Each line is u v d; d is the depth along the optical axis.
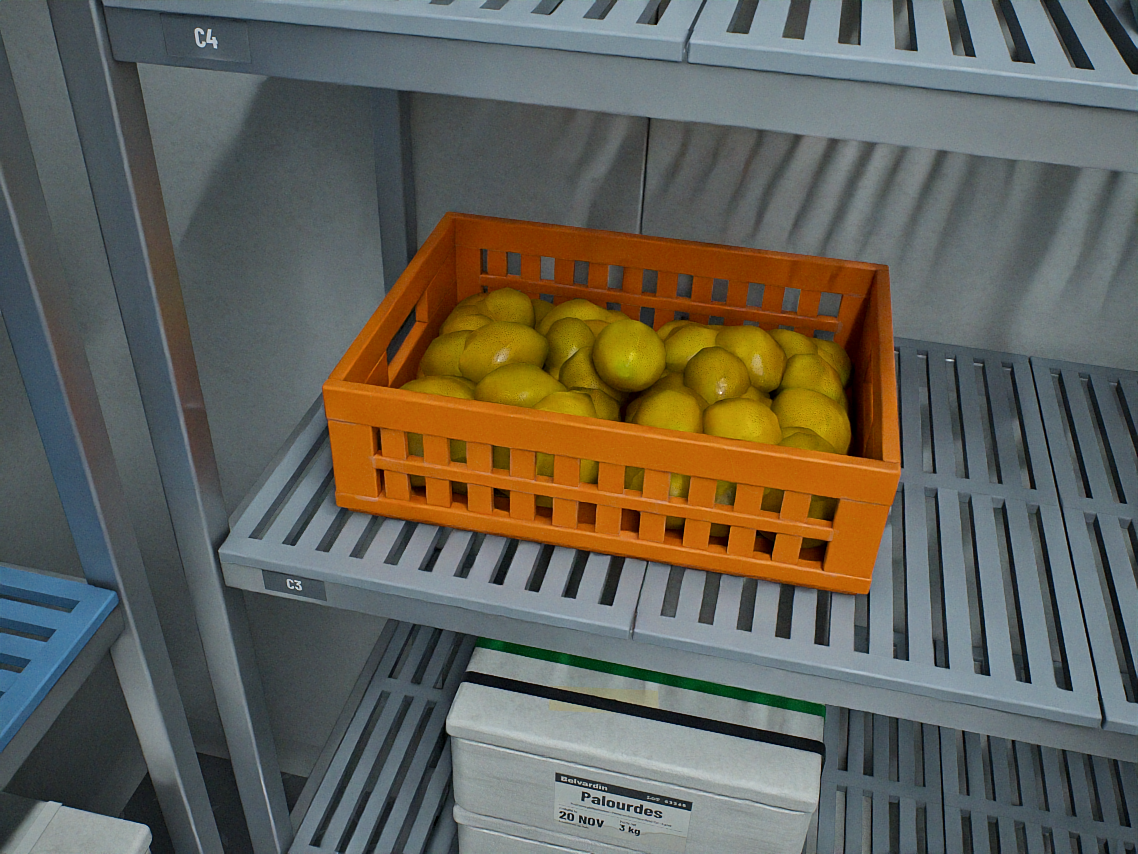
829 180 1.030
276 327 1.285
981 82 0.493
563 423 0.739
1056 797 1.117
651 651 0.762
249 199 1.191
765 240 1.080
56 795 1.572
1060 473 0.905
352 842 1.054
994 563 0.814
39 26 1.127
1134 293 1.025
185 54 0.580
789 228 1.067
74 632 0.731
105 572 0.761
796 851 0.872
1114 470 0.919
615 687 0.906
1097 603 0.782
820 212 1.051
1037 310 1.057
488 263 1.015
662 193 1.077
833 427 0.823
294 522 0.828
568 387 0.883
